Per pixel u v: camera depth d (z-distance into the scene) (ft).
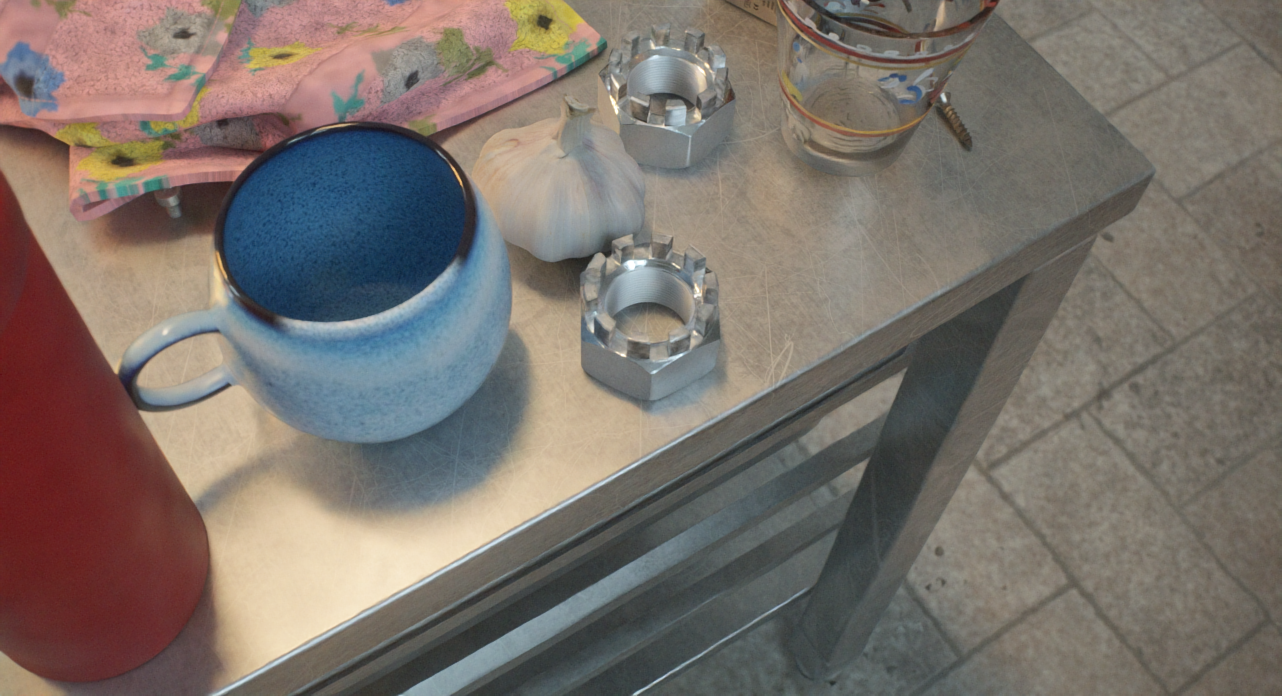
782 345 1.515
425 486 1.412
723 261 1.573
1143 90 4.444
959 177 1.651
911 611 3.465
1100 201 1.643
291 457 1.425
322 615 1.333
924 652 3.406
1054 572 3.525
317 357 1.210
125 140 1.555
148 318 1.512
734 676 3.368
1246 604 3.480
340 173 1.409
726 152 1.660
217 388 1.315
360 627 1.347
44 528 1.019
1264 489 3.661
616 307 1.518
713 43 1.609
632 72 1.632
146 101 1.509
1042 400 3.801
